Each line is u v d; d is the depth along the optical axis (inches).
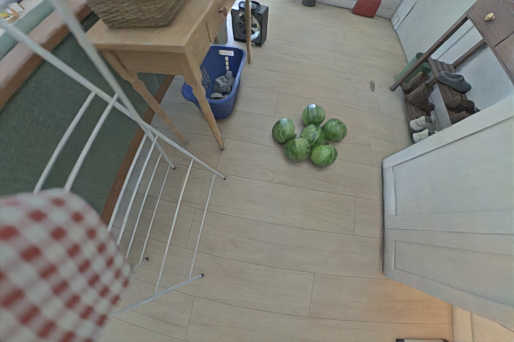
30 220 4.96
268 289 31.57
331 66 53.98
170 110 45.65
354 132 44.92
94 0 11.77
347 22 65.50
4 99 10.32
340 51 57.36
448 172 22.61
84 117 18.48
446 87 34.57
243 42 56.55
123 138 27.21
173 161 40.45
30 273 4.49
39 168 14.27
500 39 21.55
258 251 34.19
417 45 53.21
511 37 20.11
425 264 23.09
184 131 43.39
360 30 63.78
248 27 40.55
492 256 15.08
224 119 44.90
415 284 23.53
